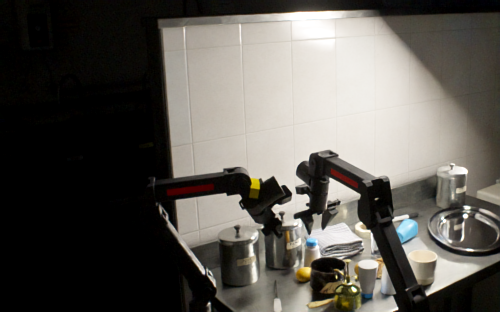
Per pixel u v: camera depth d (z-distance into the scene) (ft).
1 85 13.176
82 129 13.810
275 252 6.713
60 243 14.200
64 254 13.612
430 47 8.493
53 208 13.863
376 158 8.235
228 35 6.409
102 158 12.693
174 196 5.147
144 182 15.986
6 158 11.380
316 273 6.132
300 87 7.168
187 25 6.039
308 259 6.651
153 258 7.475
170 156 6.249
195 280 5.394
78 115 13.959
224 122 6.594
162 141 6.316
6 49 13.091
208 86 6.378
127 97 15.140
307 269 6.508
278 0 17.570
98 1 14.236
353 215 8.039
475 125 9.526
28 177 12.465
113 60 14.783
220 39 6.357
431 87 8.673
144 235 7.551
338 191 7.901
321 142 7.549
